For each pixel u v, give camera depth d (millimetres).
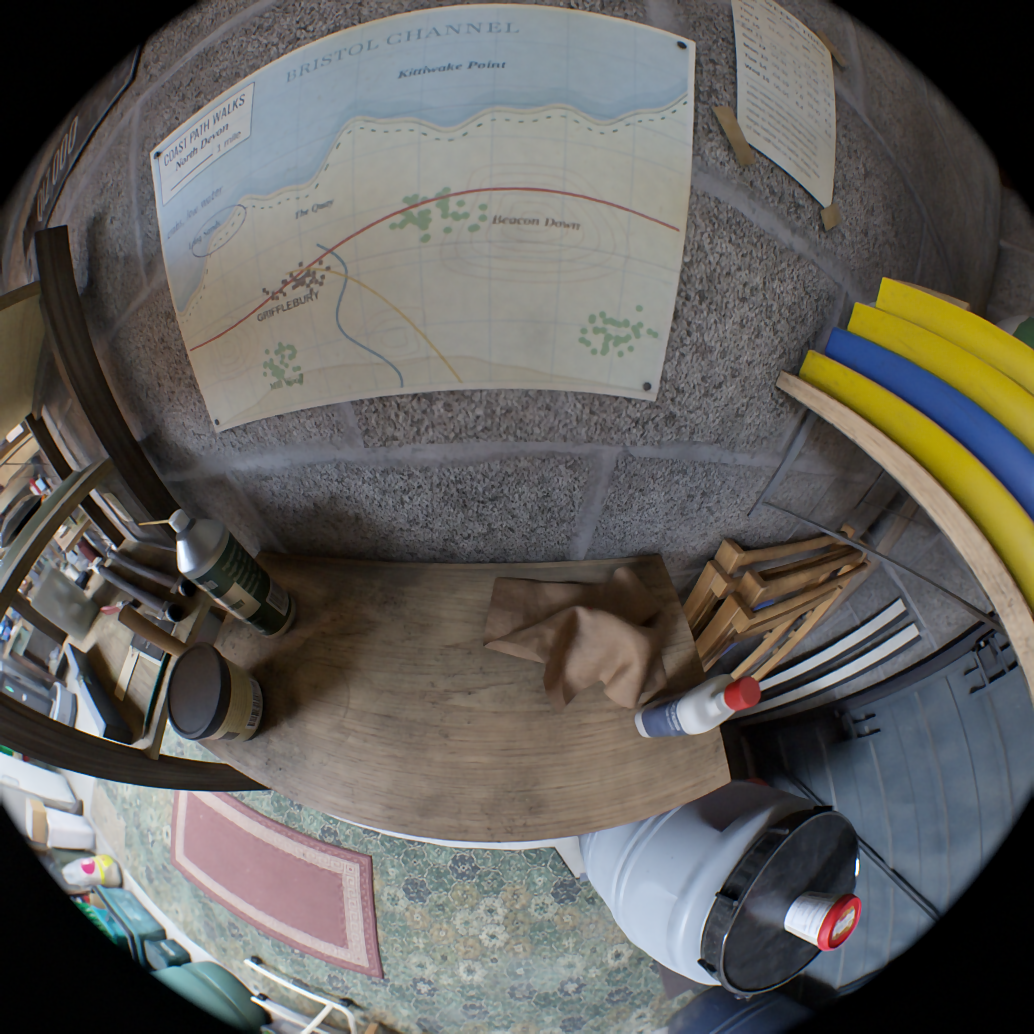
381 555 310
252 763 103
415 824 108
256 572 189
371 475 226
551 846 536
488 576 306
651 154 57
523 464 227
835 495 279
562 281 125
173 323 78
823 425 186
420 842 513
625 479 238
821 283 83
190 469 185
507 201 89
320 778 119
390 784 133
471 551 308
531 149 64
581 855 444
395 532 281
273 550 304
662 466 228
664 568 314
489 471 231
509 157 68
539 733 181
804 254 73
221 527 152
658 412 192
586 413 193
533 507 263
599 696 205
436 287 124
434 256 110
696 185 67
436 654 234
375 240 96
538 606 274
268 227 67
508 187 82
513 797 136
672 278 117
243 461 194
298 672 192
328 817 496
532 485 244
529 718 191
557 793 138
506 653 228
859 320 64
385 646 233
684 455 221
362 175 63
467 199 86
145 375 91
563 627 192
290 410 166
